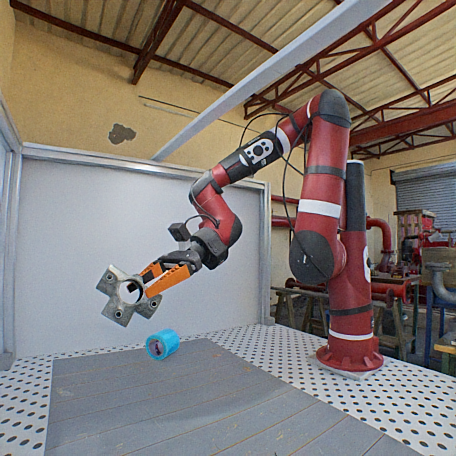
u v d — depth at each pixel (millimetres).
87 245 848
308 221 626
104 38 3197
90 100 3397
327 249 620
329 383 646
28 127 2950
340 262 690
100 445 406
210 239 672
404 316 2506
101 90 3484
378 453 393
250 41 3447
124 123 3687
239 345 947
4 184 679
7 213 690
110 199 896
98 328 854
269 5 2845
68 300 805
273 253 5330
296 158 5859
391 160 7497
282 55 394
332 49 3378
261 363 789
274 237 5360
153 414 508
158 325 977
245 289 1213
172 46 3534
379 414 497
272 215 4953
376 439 425
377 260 7818
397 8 2814
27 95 2937
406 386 598
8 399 513
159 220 997
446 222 6317
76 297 820
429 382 609
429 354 2055
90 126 3404
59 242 797
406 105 4885
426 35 3185
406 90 4425
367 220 4955
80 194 839
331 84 4396
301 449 411
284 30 3230
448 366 1387
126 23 3028
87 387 591
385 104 4755
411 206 7107
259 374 712
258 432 461
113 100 3588
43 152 740
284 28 3196
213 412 527
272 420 498
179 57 3778
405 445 407
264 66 431
